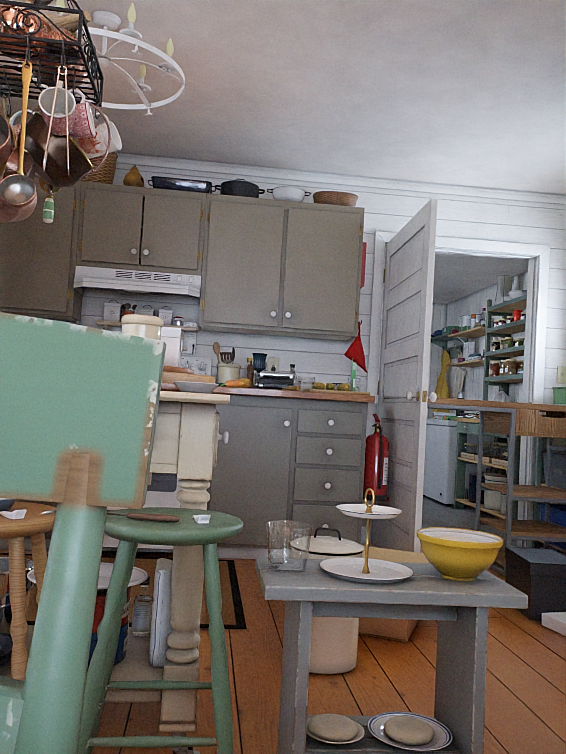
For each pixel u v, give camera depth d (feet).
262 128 13.567
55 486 1.048
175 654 5.724
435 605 5.530
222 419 13.191
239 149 14.744
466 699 5.273
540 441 15.931
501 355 22.506
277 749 5.755
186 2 9.503
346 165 15.320
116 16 9.939
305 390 13.667
